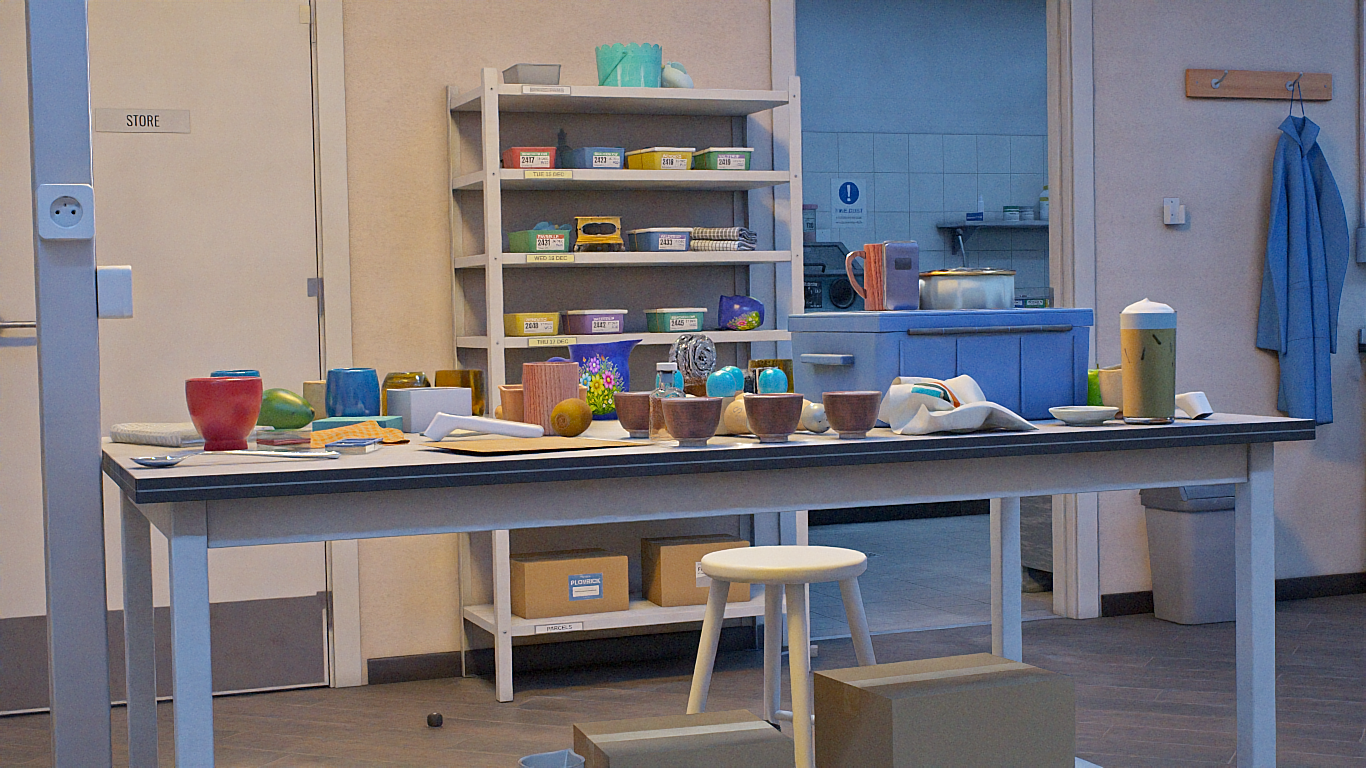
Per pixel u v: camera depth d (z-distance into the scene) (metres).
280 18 5.034
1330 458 6.355
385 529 2.191
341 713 4.807
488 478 2.184
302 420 2.721
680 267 5.476
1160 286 6.083
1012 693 2.779
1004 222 9.415
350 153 5.115
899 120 9.523
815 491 2.391
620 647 5.432
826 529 8.565
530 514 2.254
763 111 5.555
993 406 2.457
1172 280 6.099
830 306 8.714
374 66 5.131
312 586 5.116
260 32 5.016
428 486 2.159
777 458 2.318
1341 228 6.138
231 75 4.993
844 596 3.487
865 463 2.362
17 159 4.805
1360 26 6.331
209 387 2.412
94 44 4.864
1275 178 6.118
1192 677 5.041
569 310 5.092
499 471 2.189
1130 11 6.007
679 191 5.467
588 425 2.571
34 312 4.833
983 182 9.701
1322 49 6.286
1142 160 6.042
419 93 5.178
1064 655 5.392
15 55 4.795
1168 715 4.586
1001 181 9.740
